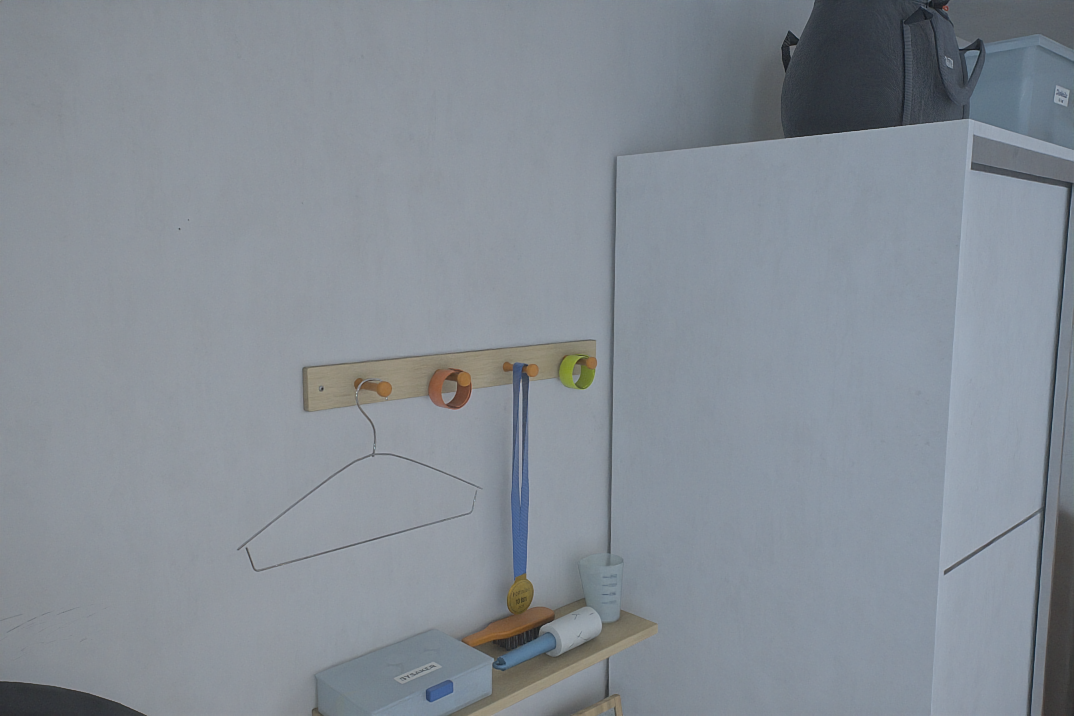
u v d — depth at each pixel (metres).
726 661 1.457
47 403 0.943
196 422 1.061
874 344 1.226
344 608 1.239
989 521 1.429
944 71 1.379
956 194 1.131
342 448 1.211
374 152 1.203
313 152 1.138
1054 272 1.552
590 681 1.650
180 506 1.057
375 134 1.202
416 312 1.279
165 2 0.991
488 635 1.372
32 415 0.934
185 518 1.062
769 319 1.343
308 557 1.134
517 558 1.407
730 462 1.417
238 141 1.065
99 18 0.945
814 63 1.338
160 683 1.061
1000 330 1.381
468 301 1.348
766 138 1.909
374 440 1.191
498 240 1.380
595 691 1.663
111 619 1.012
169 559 1.053
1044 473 1.626
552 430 1.511
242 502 1.113
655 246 1.490
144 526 1.029
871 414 1.238
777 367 1.340
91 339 0.968
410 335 1.275
